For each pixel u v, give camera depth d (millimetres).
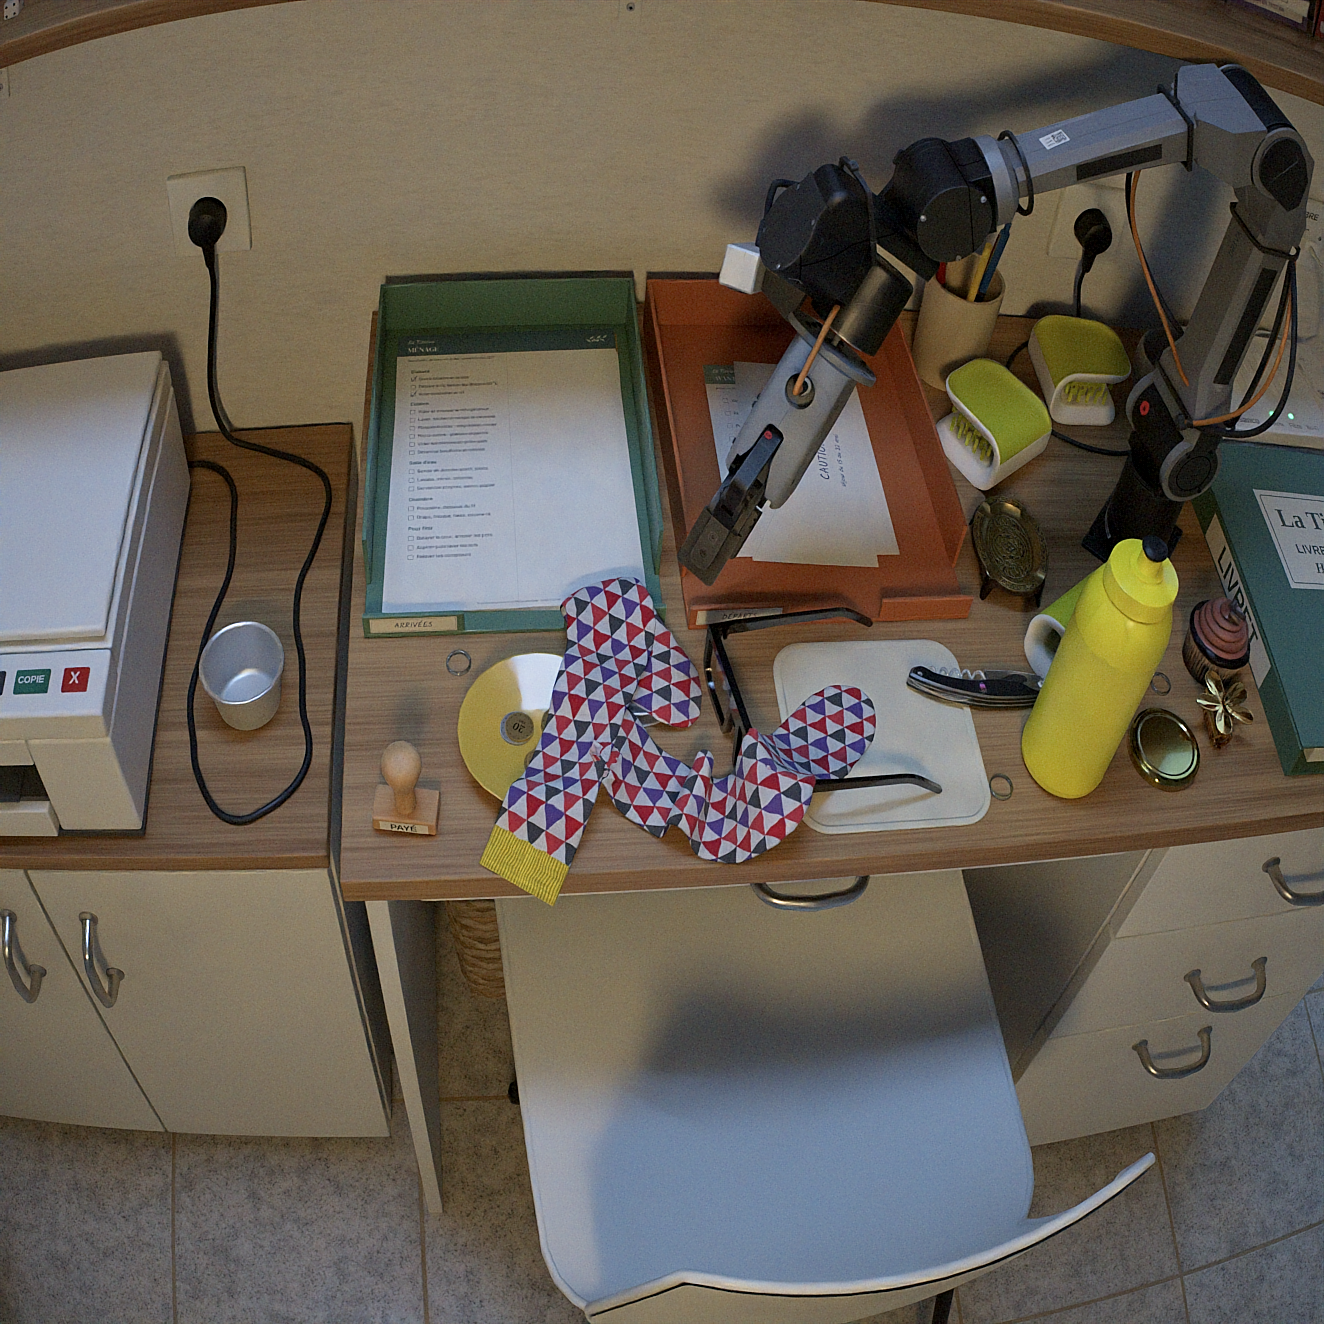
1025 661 1062
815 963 1230
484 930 1500
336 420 1335
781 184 895
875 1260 1062
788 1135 1141
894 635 1063
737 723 952
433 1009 1581
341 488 1272
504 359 1188
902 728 1010
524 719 973
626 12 1042
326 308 1232
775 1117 1150
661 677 999
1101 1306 1494
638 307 1258
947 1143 1133
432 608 1022
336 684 1162
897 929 1245
